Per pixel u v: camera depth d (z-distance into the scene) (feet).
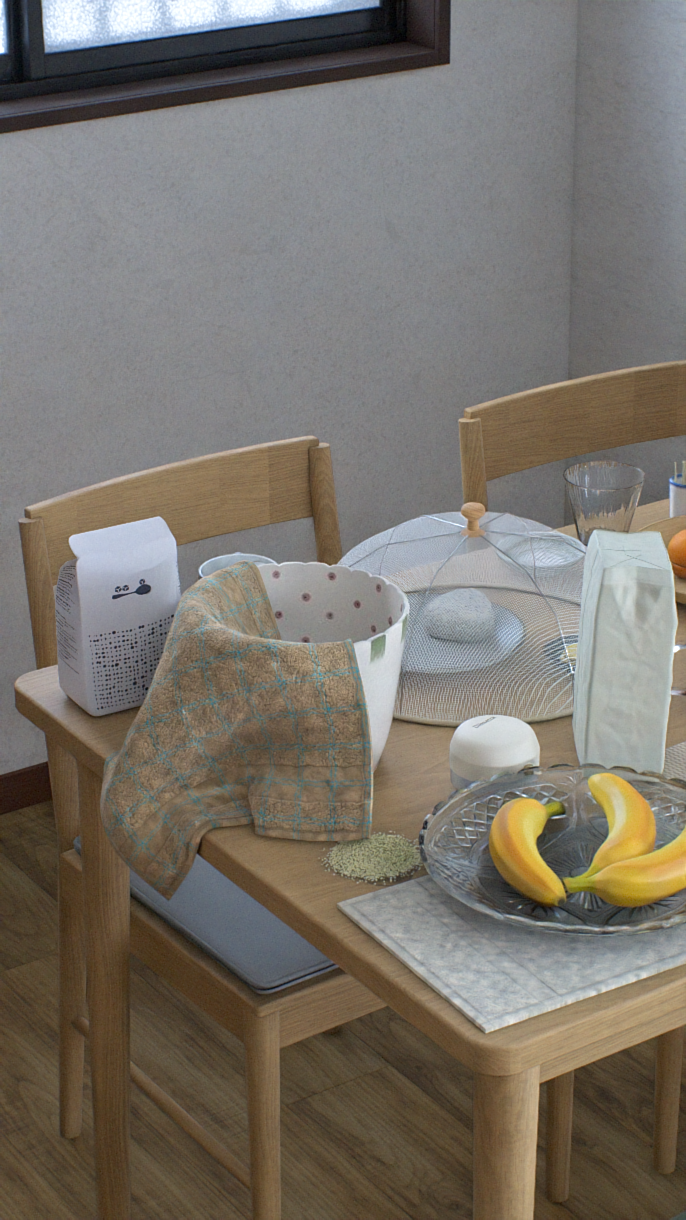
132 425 12.123
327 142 12.201
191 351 12.168
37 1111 10.199
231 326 12.246
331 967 8.532
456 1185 9.742
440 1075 10.400
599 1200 9.651
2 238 11.422
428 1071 10.426
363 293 12.608
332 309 12.537
